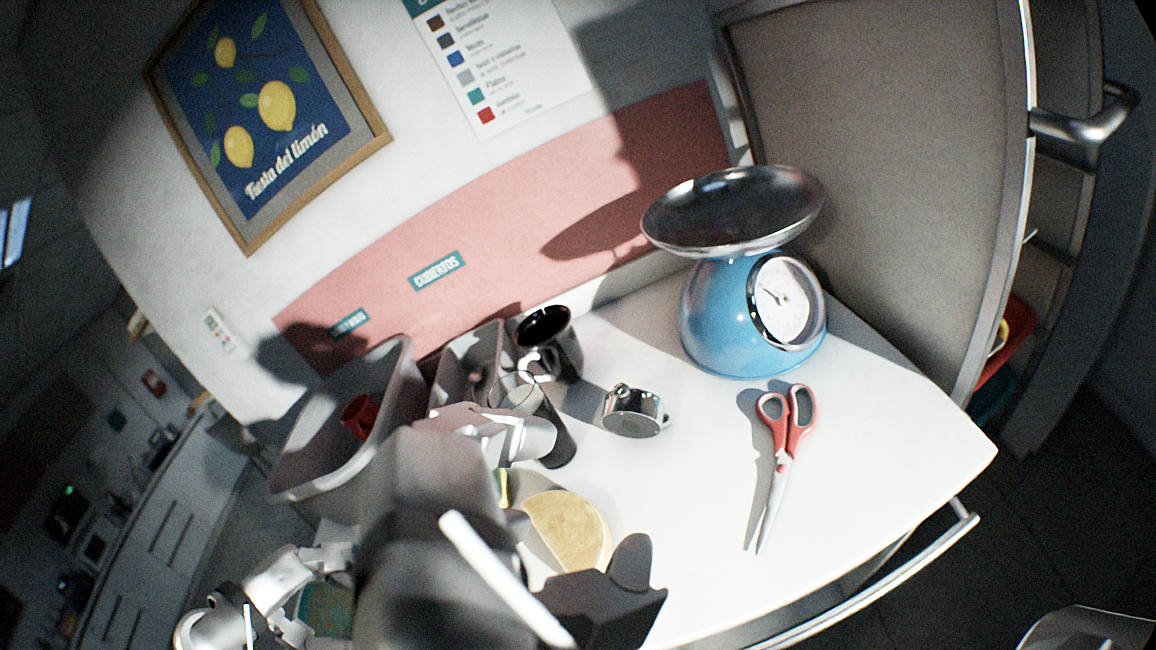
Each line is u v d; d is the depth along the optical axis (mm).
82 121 305
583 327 709
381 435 462
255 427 851
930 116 194
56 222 729
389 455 91
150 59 308
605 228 662
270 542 1996
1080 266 287
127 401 2181
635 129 568
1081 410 443
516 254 672
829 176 395
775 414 388
